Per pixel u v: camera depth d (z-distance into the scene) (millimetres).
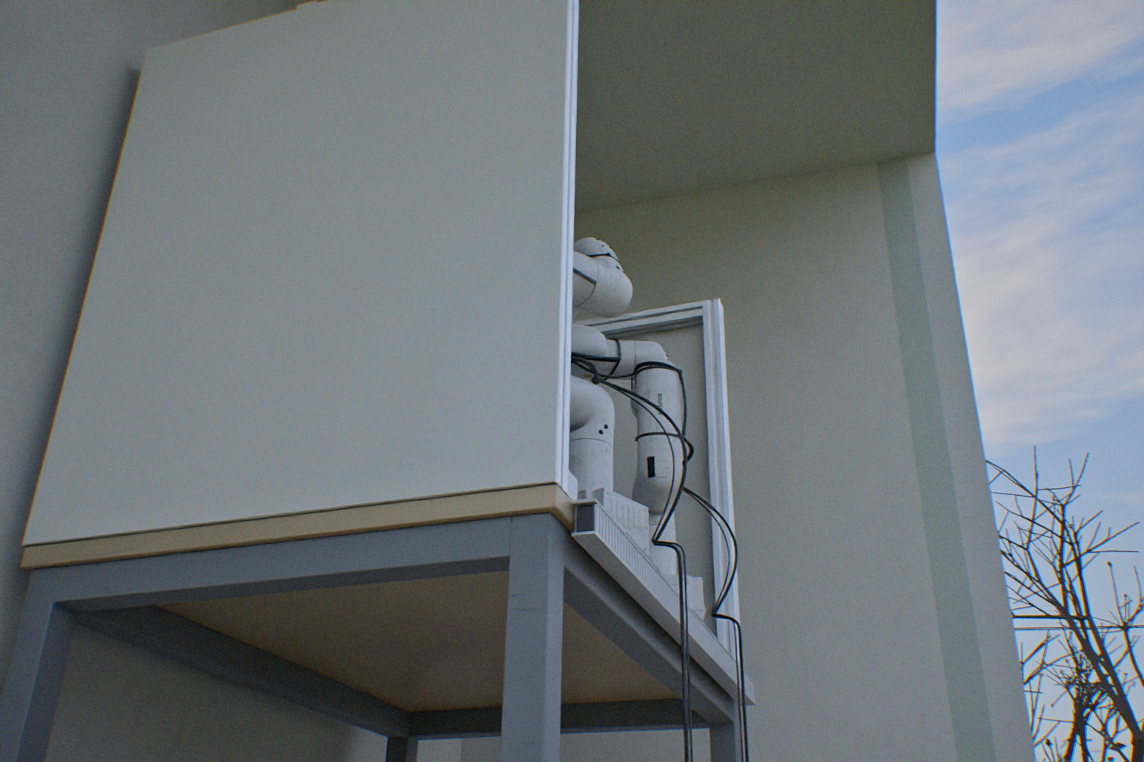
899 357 3036
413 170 1525
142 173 1720
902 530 2825
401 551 1282
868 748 2624
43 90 1658
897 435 2940
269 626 1707
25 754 1355
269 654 1858
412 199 1501
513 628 1191
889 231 3219
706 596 2254
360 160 1569
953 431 2900
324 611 1627
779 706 2724
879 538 2833
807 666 2746
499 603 1575
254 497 1370
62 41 1711
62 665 1429
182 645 1654
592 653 1826
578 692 2101
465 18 1622
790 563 2871
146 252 1637
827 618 2783
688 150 3302
